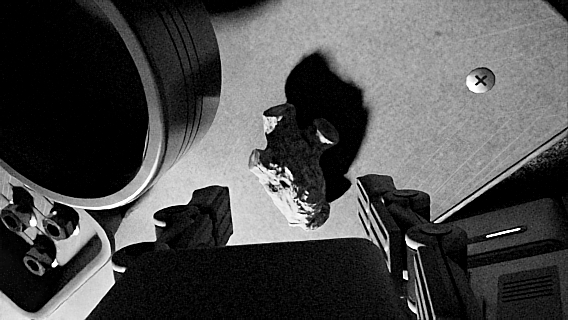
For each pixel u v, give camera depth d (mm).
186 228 148
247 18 238
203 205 169
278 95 252
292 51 238
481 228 1088
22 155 226
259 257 59
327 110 246
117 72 225
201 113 205
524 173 1142
